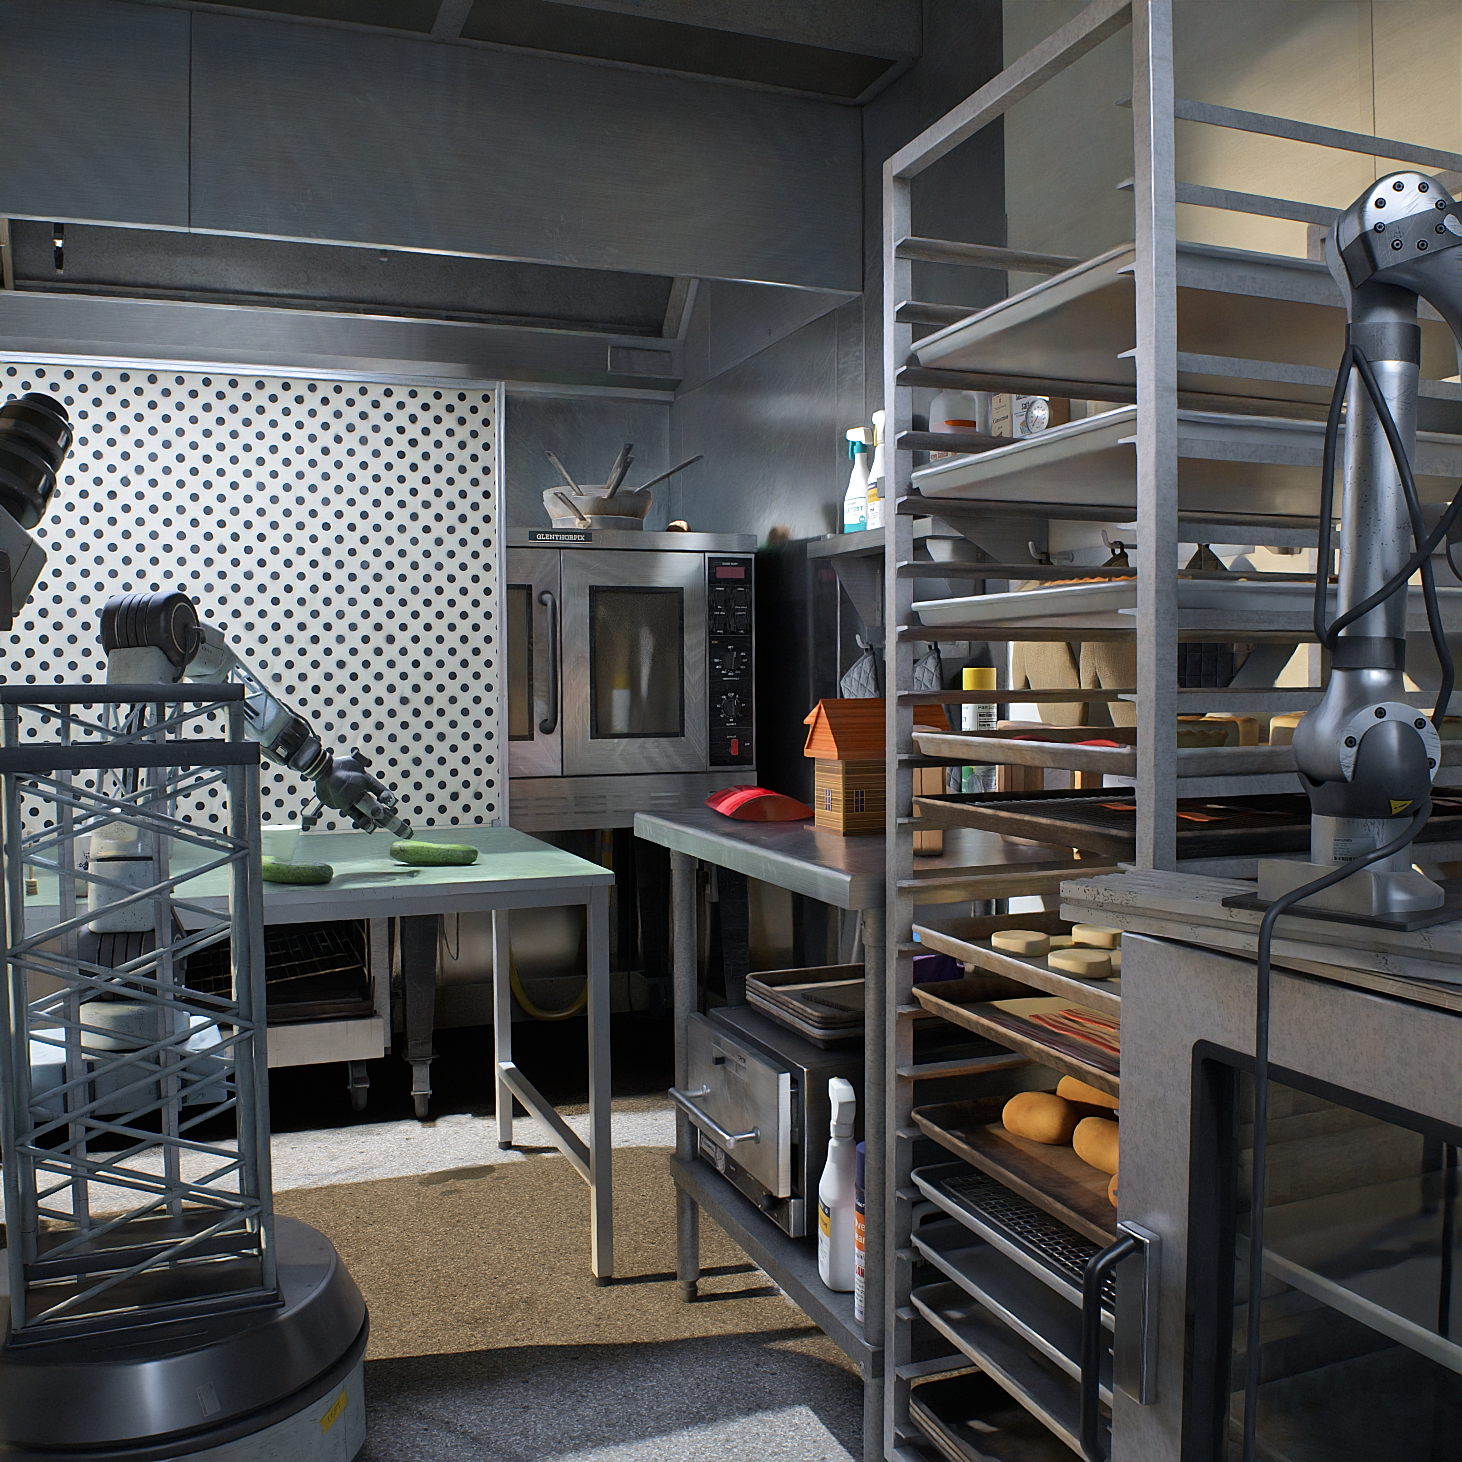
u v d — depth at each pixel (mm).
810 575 3670
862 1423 2080
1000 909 2833
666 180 3150
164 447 3032
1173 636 1192
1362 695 902
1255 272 1261
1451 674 877
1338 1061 903
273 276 4166
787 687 3826
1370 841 903
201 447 3061
